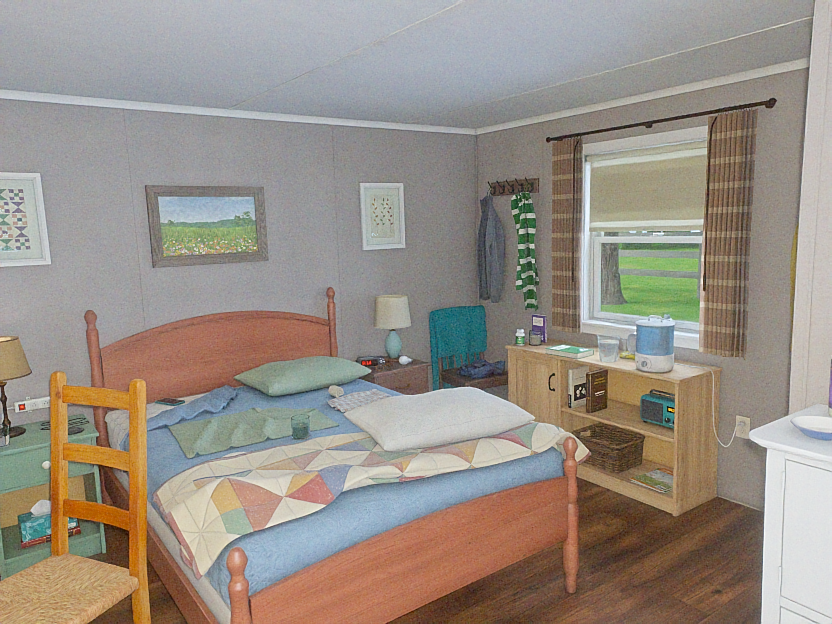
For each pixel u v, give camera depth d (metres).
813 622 1.292
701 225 3.417
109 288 3.375
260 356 3.837
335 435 2.566
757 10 2.199
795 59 2.945
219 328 3.674
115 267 3.382
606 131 3.721
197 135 3.562
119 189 3.358
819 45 1.460
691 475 3.323
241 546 1.875
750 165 3.115
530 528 2.459
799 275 1.540
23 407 3.171
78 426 3.120
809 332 1.539
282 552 1.893
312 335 4.028
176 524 1.939
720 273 3.243
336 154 4.071
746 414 3.317
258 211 3.787
